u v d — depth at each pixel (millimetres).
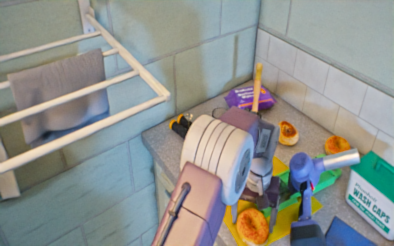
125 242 1323
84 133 469
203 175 396
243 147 397
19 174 900
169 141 1101
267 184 714
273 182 737
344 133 1115
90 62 642
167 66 1097
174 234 377
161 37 1033
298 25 1158
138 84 1047
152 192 1310
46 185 971
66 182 1014
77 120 664
